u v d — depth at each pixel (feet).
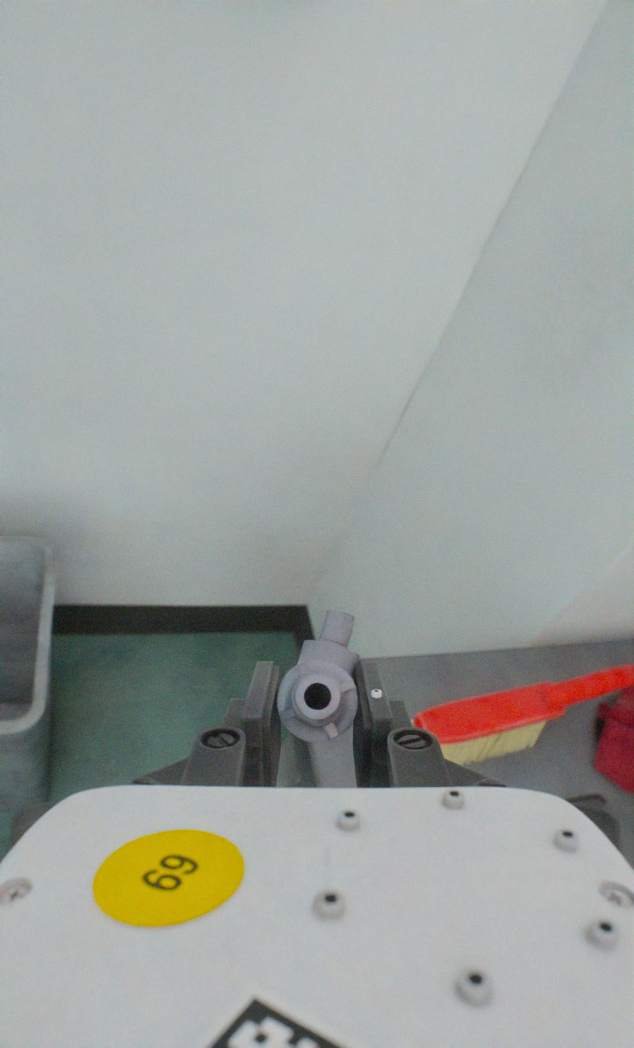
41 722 2.585
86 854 0.238
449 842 0.251
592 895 0.212
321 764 1.477
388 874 0.226
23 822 0.329
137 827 0.261
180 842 0.247
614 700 1.981
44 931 0.188
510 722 1.523
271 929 0.192
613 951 0.180
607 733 1.805
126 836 0.253
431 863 0.234
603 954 0.179
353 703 0.489
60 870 0.225
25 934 0.186
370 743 0.435
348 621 0.561
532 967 0.173
